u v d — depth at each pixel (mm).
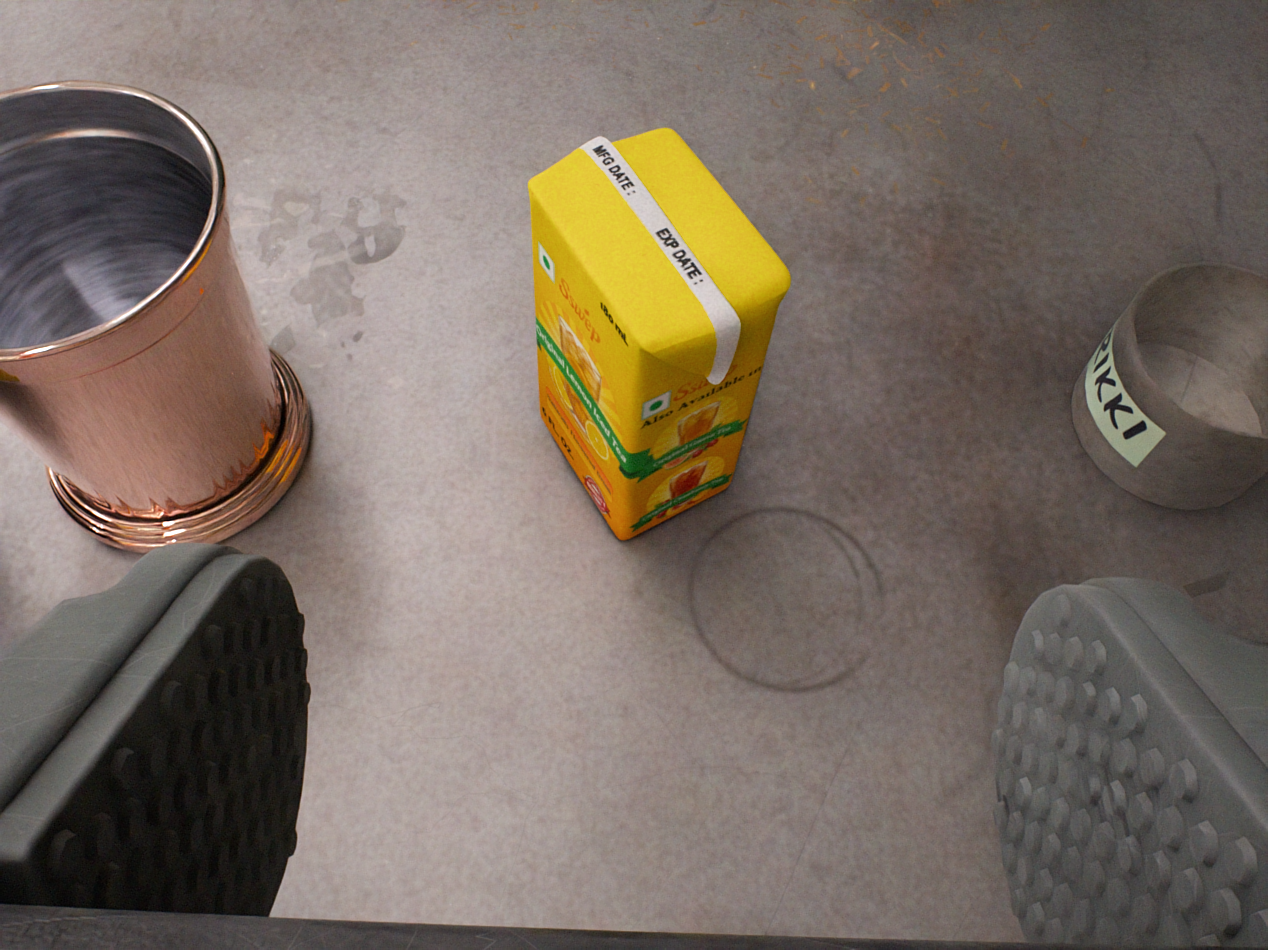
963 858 284
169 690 81
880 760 296
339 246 376
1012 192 402
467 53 426
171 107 261
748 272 243
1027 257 387
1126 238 393
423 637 308
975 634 315
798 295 374
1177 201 403
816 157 406
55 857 65
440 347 357
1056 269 384
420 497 330
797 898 278
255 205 383
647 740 296
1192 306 347
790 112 417
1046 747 105
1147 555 330
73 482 292
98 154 281
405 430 341
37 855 63
